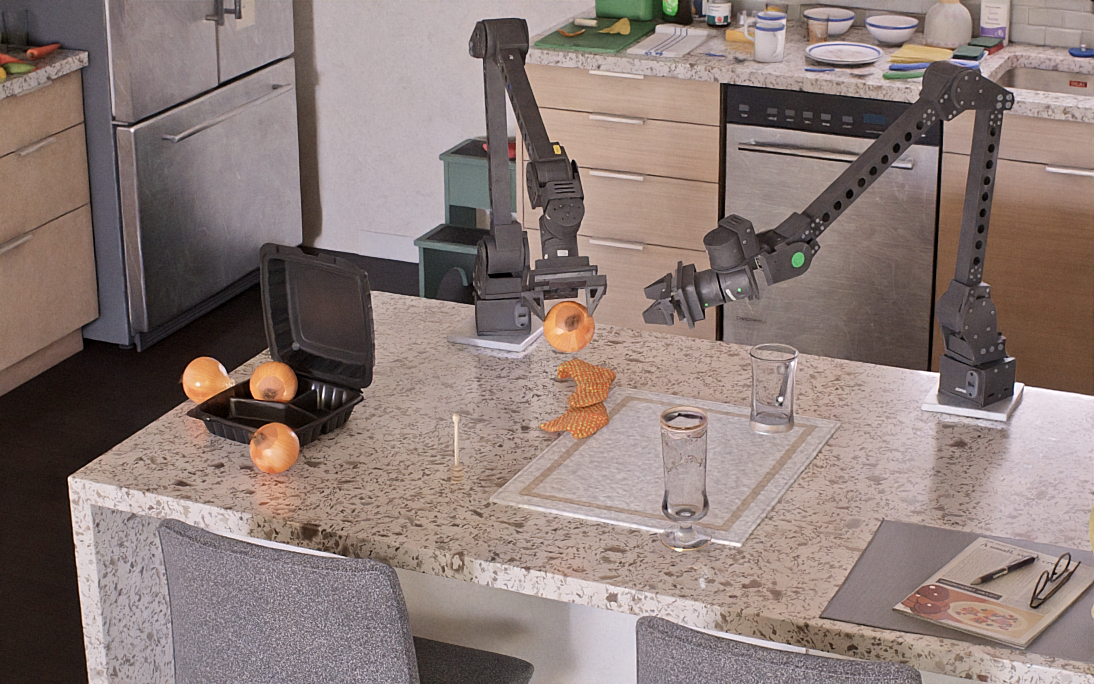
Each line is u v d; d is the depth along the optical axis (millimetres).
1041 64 6060
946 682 3278
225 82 6690
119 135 6253
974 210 3572
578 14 6548
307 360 3756
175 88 6391
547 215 3408
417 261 7258
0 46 6280
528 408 3707
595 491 3384
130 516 3569
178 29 6360
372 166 7227
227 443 3579
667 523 3275
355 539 3258
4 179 5972
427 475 3455
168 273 6496
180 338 6627
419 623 3653
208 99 6563
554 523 3289
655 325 6284
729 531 3247
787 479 3417
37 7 6230
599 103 6131
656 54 6049
